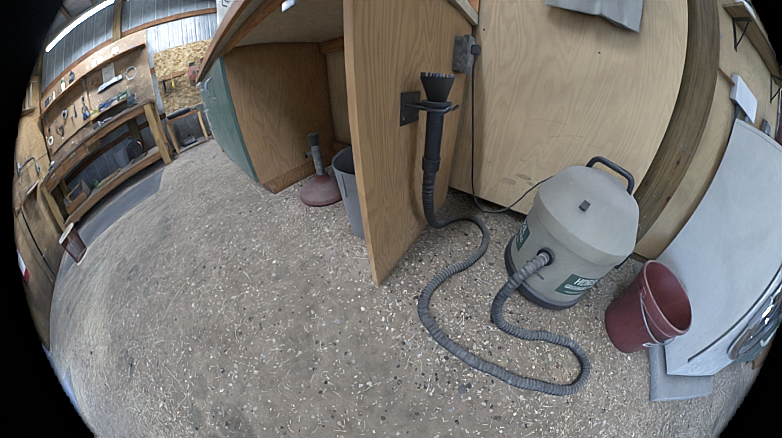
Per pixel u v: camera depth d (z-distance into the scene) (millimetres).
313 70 893
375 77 267
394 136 375
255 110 720
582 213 340
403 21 259
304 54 802
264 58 643
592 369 298
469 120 715
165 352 217
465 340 452
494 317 447
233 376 278
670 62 175
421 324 495
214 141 1933
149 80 961
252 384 281
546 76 480
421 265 671
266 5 239
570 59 406
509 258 593
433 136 373
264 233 739
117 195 783
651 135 331
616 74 334
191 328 333
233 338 368
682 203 344
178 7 811
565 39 381
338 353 408
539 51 450
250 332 400
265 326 429
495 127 671
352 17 185
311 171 1161
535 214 490
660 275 314
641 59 250
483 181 815
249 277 554
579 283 375
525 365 370
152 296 337
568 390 259
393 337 460
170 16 781
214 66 555
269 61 670
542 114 550
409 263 677
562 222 375
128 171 872
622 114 378
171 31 947
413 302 553
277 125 852
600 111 424
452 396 328
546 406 258
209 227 718
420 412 297
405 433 252
